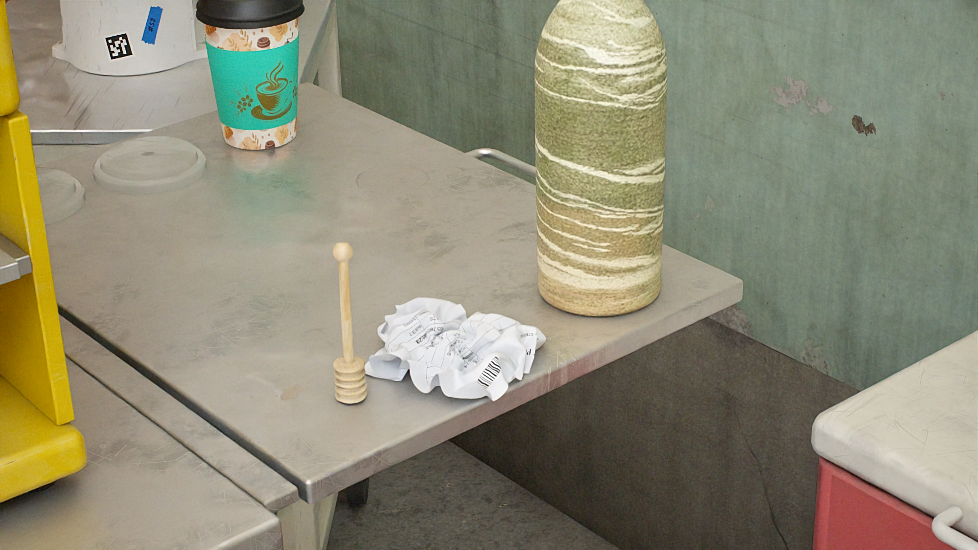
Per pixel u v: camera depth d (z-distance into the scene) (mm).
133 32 1956
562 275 1235
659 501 2334
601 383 2348
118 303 1276
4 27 945
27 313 1035
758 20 1924
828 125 1895
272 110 1497
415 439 1118
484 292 1278
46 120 1860
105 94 1921
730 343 2127
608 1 1157
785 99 1930
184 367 1193
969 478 1355
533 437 2510
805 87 1902
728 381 2152
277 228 1378
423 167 1474
